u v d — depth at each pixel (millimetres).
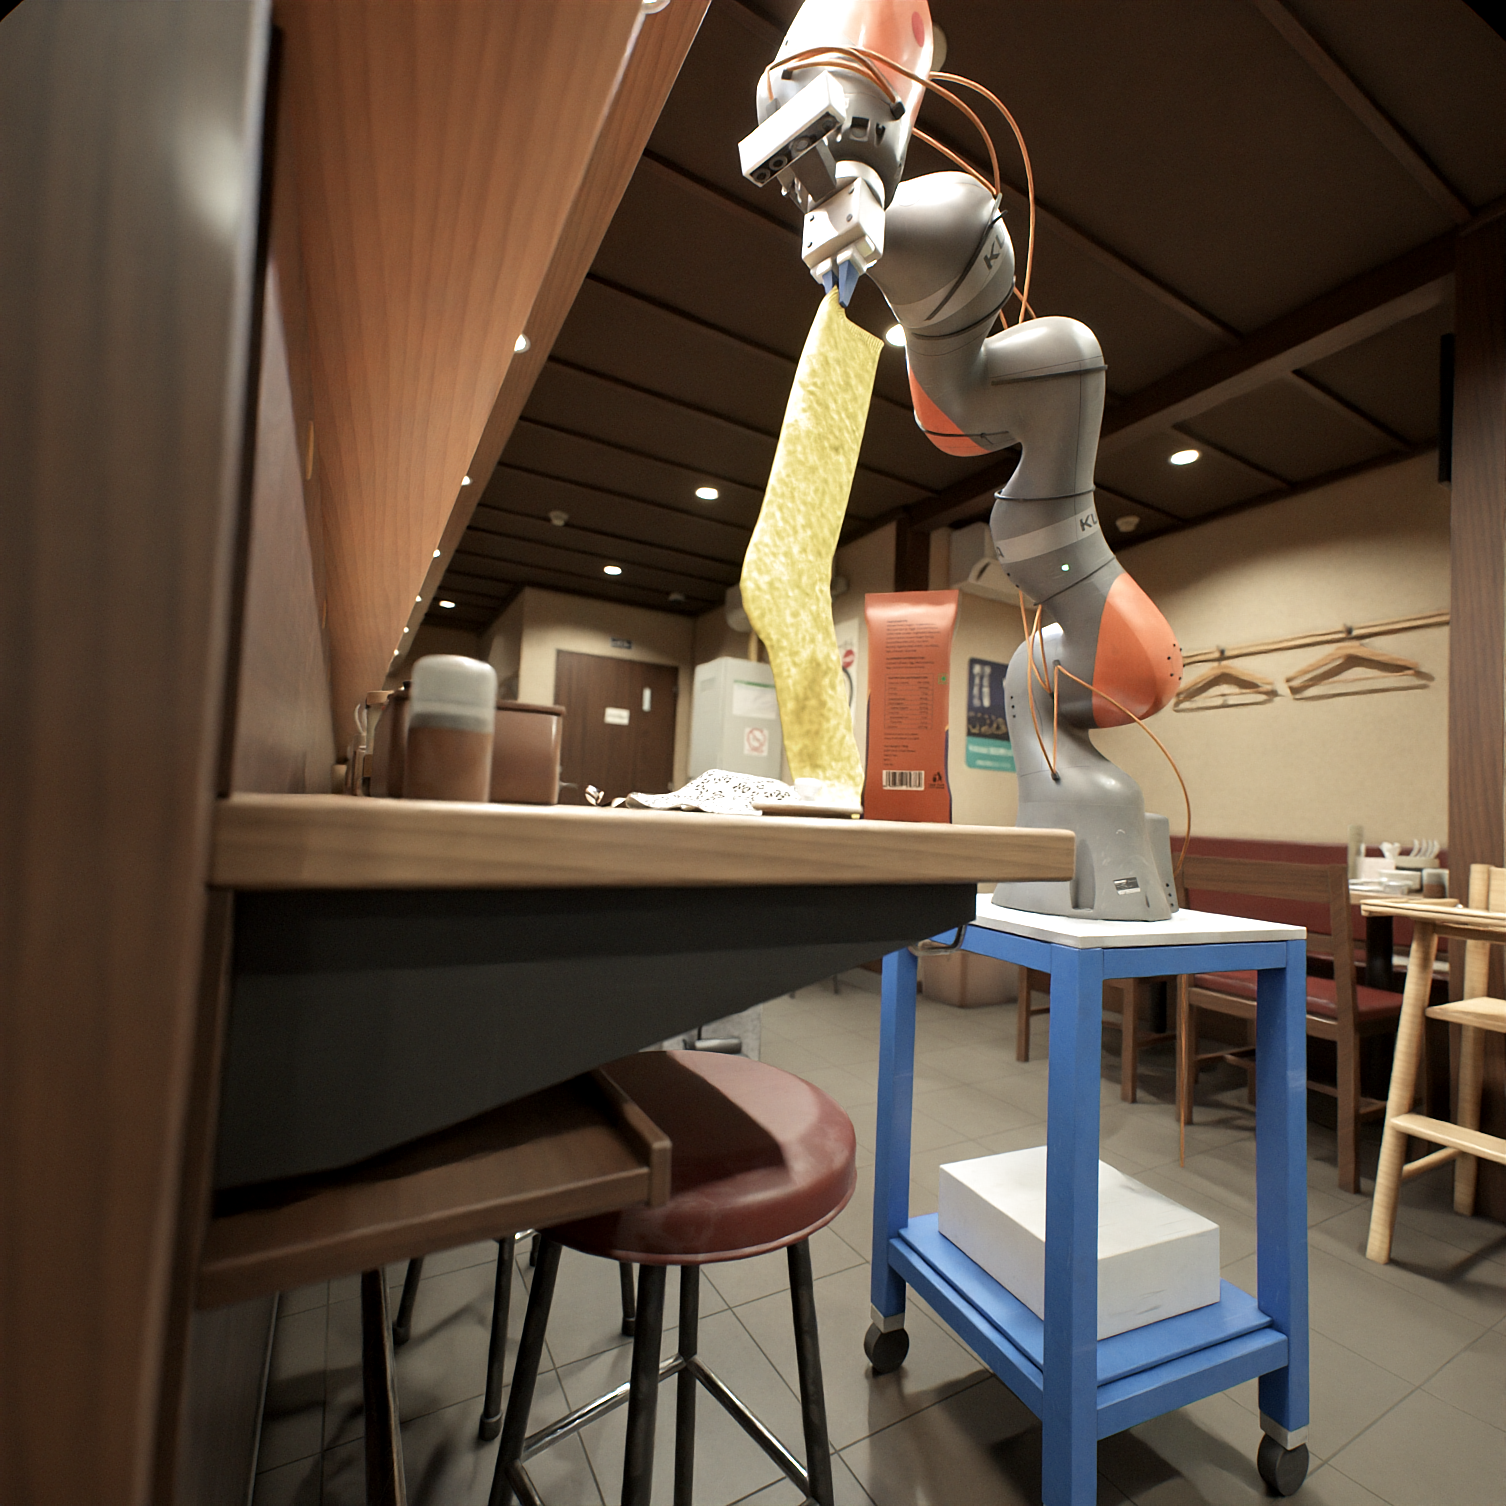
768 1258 1375
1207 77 1518
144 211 174
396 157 369
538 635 5122
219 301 181
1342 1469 989
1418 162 1661
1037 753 1061
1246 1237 1536
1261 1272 975
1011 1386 871
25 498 163
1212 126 1621
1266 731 3256
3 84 162
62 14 167
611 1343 1142
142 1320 170
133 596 171
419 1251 319
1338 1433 1049
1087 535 967
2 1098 159
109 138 171
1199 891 3384
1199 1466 983
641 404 2793
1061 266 2022
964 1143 1907
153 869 172
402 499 785
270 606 371
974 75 1528
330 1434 967
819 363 630
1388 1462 1002
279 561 399
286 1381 1049
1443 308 2142
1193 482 3223
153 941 172
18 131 163
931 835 471
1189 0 1380
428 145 362
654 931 403
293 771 640
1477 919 1306
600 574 4870
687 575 4773
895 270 781
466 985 354
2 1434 158
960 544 3664
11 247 163
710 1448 967
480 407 594
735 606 4653
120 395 171
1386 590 2923
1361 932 2854
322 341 519
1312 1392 1124
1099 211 1843
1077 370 876
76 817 166
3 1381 159
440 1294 1237
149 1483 273
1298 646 3171
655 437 3037
